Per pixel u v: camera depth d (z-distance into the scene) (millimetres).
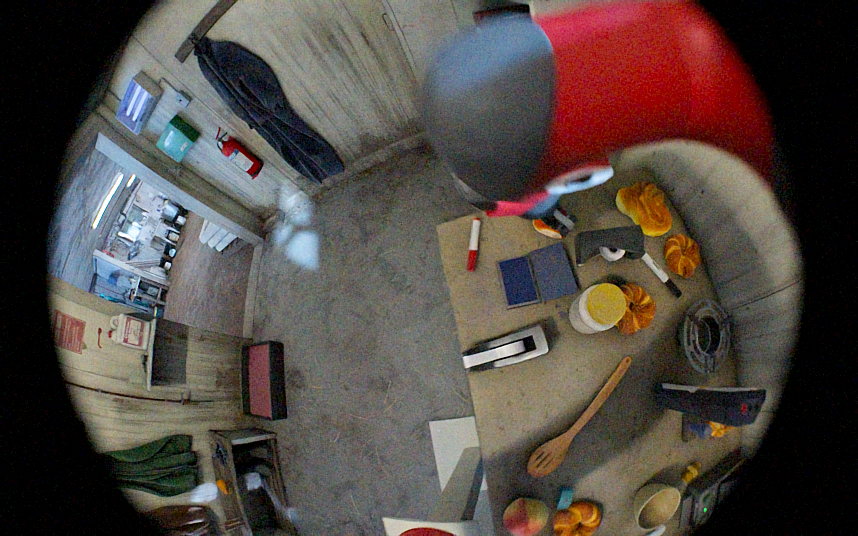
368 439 1109
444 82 77
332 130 1539
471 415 1007
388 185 1782
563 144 83
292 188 1963
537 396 367
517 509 248
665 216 340
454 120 84
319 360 1409
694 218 313
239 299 2013
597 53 51
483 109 76
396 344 1280
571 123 73
